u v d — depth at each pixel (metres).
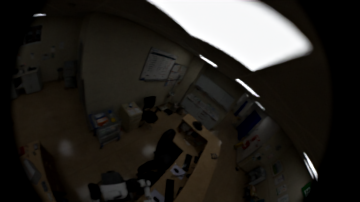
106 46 1.141
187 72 4.074
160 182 1.269
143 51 1.809
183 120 2.380
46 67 1.319
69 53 2.001
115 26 1.014
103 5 0.390
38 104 1.002
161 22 0.652
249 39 0.205
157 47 2.013
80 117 1.973
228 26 0.224
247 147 3.451
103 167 1.474
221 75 4.050
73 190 0.650
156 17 0.538
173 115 4.342
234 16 0.152
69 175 0.818
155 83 2.968
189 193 0.961
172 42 2.241
